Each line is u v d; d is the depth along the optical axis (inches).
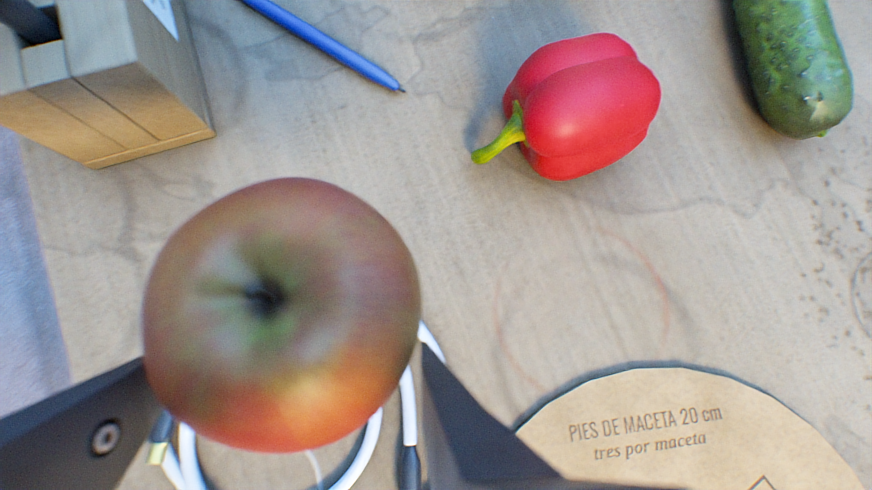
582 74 9.01
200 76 11.53
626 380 10.52
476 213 11.35
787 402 10.76
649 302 11.09
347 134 11.61
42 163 11.19
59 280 10.69
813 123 10.67
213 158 11.37
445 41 12.20
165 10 10.42
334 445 10.23
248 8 12.17
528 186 11.53
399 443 10.29
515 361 10.71
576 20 12.46
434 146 11.64
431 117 11.78
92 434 3.69
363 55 12.04
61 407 3.48
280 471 10.09
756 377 10.84
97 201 11.07
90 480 3.71
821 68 10.35
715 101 12.15
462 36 12.25
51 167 11.18
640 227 11.43
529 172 11.60
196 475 9.67
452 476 2.97
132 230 10.97
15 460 3.09
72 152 10.20
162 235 10.97
